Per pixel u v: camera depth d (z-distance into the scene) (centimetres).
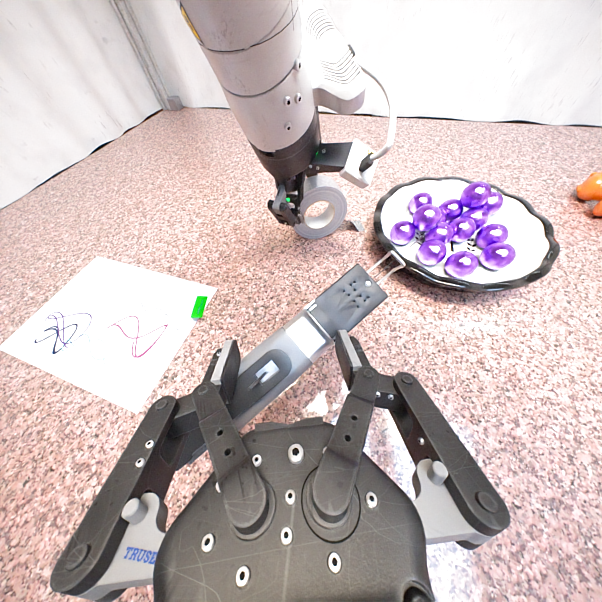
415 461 9.4
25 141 56.6
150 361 30.6
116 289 38.1
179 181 56.3
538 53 50.5
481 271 34.0
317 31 17.2
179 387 28.5
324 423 9.1
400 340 29.8
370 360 28.7
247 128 18.1
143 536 6.8
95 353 31.9
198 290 36.8
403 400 10.0
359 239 40.7
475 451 22.9
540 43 49.3
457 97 61.3
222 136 69.2
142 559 6.4
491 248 32.1
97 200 54.1
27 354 32.5
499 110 59.9
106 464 24.5
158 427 9.1
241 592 5.4
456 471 7.3
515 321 30.2
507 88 56.2
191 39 69.2
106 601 6.5
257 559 5.8
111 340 32.8
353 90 16.8
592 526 19.5
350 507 6.6
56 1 55.3
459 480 7.0
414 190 41.6
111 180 58.9
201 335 32.3
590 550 18.8
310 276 36.8
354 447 7.6
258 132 18.0
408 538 6.0
